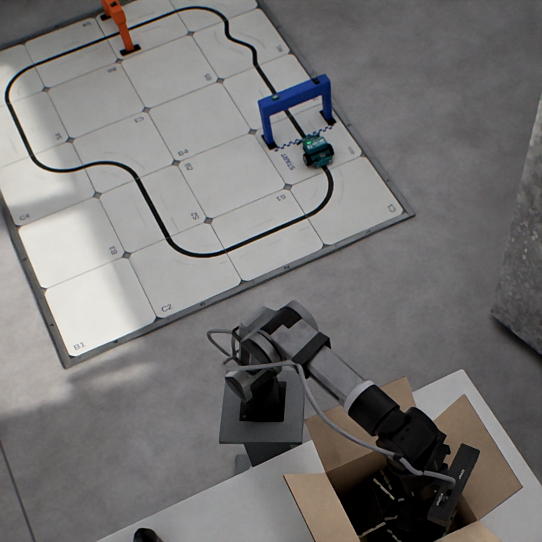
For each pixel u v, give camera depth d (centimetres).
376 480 125.6
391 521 122.9
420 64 280.5
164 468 220.2
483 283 239.7
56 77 288.2
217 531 131.8
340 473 122.9
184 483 217.9
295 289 243.0
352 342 233.7
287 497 133.6
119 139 273.3
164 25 296.5
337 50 286.0
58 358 237.7
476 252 244.7
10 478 221.8
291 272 245.8
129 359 236.0
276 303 241.2
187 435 224.1
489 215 250.4
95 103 281.4
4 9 306.9
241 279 245.6
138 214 258.6
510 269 206.7
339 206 254.9
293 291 242.7
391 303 238.7
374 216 252.3
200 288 244.6
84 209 260.9
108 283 247.6
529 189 179.3
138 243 253.5
